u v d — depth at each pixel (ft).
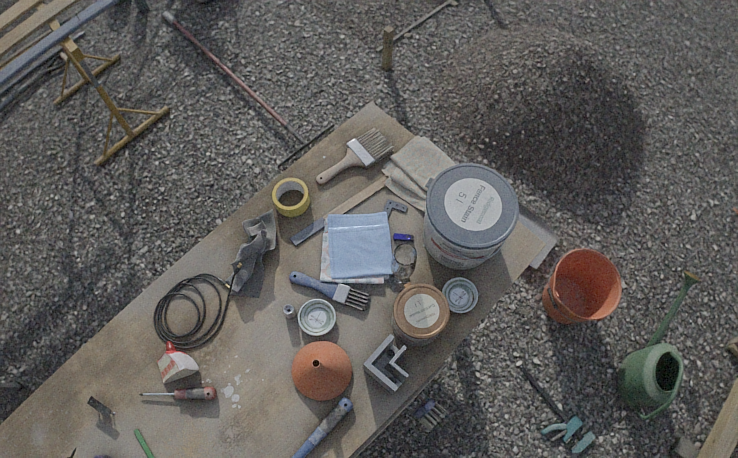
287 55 8.656
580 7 9.489
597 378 6.216
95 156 7.686
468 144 7.797
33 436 3.396
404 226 4.315
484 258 3.819
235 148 7.755
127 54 8.723
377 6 9.479
